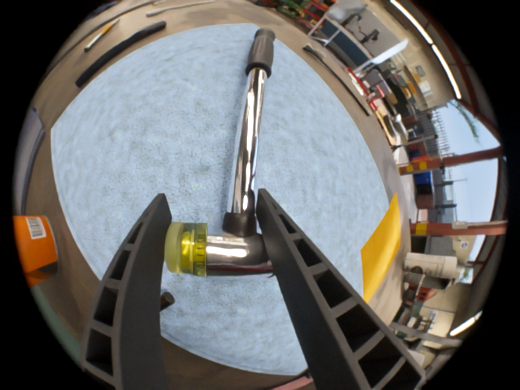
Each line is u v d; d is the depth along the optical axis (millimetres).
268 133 108
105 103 55
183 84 84
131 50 59
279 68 121
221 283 87
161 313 67
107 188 61
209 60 93
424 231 855
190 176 86
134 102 69
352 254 139
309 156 122
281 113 115
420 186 3458
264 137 107
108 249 58
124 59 55
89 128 50
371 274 160
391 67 1939
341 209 133
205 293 82
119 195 66
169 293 69
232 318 86
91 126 51
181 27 81
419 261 213
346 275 134
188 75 86
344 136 147
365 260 151
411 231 1034
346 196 138
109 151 62
